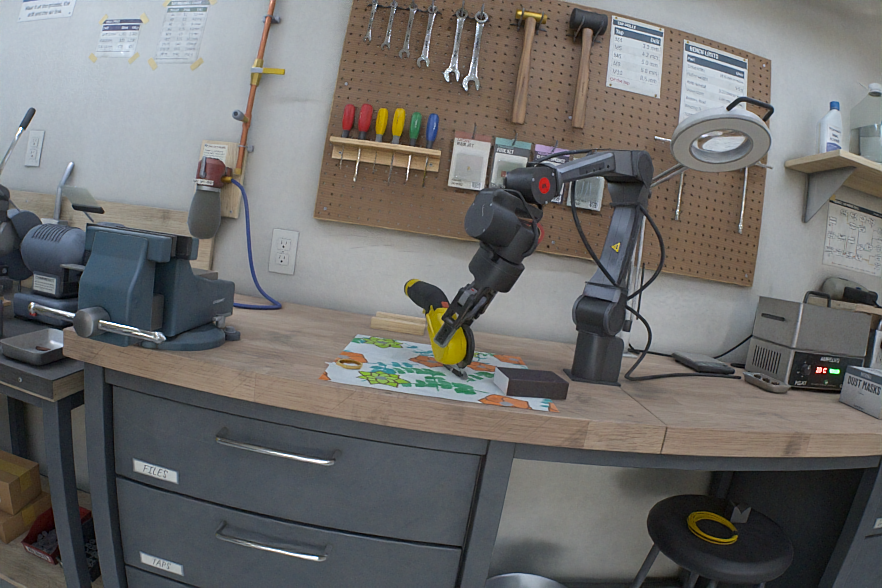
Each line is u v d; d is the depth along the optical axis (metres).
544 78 1.188
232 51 1.193
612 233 0.880
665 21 1.203
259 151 1.213
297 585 0.701
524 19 1.148
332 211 1.202
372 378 0.686
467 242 1.236
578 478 1.282
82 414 1.253
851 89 1.220
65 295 0.939
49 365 0.694
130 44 1.184
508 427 0.633
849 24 1.205
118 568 0.682
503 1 1.173
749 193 1.213
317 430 0.667
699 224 1.217
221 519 0.691
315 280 1.237
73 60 1.182
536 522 1.289
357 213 1.204
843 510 0.780
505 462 0.667
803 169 1.200
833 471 0.844
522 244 0.693
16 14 1.163
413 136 1.152
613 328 0.837
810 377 0.951
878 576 0.729
